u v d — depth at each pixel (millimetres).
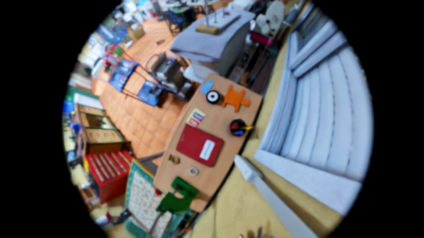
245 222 128
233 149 398
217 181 381
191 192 358
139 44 1688
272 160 172
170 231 386
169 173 384
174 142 402
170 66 655
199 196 371
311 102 187
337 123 93
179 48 297
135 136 1346
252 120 412
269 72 544
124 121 1382
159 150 1321
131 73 591
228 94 421
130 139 1339
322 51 114
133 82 1490
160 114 1390
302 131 196
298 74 250
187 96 1314
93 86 1580
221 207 268
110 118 1396
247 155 343
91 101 1084
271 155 184
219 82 435
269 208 108
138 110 1405
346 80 73
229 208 220
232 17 289
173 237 237
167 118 1381
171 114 1388
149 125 1370
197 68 527
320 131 134
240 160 273
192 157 382
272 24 303
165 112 1394
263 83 601
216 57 288
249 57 671
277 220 78
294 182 91
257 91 701
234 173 364
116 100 1448
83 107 717
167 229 387
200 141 390
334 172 70
